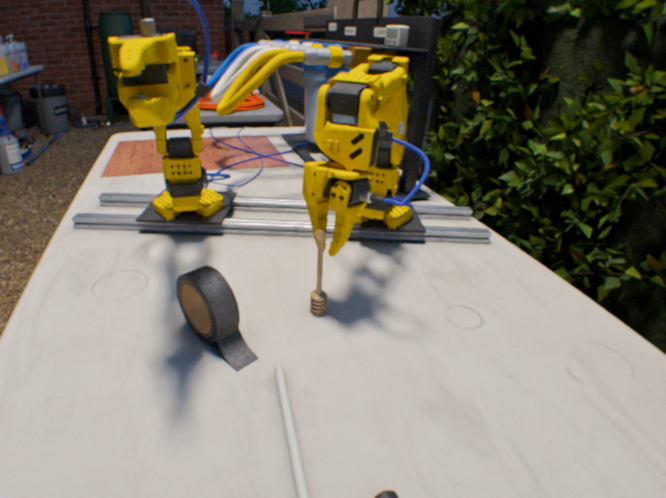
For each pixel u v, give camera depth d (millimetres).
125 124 4624
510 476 304
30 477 274
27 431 309
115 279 516
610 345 449
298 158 1049
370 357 417
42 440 303
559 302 524
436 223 729
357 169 414
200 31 4893
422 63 696
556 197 824
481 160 1062
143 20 273
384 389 380
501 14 948
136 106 238
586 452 322
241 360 402
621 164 703
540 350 439
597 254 680
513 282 563
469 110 1102
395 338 446
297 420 344
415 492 291
